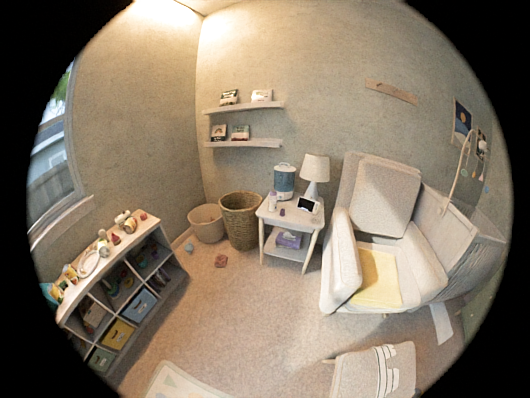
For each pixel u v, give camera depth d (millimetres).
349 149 945
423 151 676
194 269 1092
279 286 1018
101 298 288
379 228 837
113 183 581
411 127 646
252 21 534
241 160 1286
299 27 513
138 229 622
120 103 431
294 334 670
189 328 628
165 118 866
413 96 463
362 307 483
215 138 1197
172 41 471
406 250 718
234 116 1091
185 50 654
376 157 802
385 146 820
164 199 1084
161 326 568
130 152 664
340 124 878
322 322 730
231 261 1222
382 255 686
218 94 1015
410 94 503
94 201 443
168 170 1068
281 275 1113
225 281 1029
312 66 706
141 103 595
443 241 438
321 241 1428
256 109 1006
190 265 1123
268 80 858
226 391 282
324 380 345
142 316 523
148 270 669
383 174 732
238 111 1059
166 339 496
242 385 339
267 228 1575
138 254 750
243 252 1330
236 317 770
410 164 784
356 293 518
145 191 873
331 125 906
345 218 814
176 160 1131
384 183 746
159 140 889
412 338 363
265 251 1124
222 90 987
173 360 378
